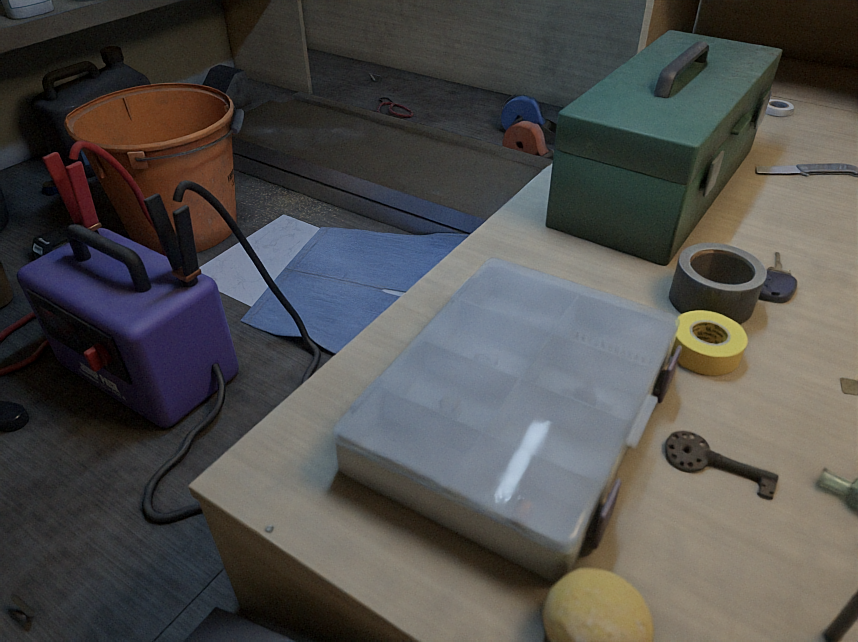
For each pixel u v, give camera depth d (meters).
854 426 0.689
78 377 1.092
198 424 0.985
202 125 1.422
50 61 1.663
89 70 1.582
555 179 0.934
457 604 0.546
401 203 1.389
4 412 1.000
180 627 0.774
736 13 1.570
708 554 0.579
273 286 1.066
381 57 2.208
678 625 0.531
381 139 1.589
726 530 0.597
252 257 1.028
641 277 0.891
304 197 1.542
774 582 0.558
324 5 2.225
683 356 0.751
